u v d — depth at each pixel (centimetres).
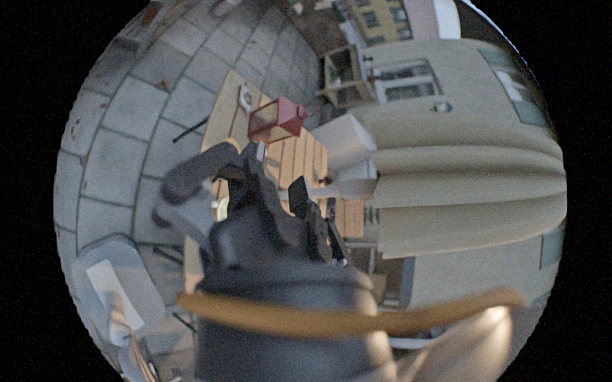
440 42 204.1
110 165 54.4
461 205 33.6
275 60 177.5
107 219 53.2
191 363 77.4
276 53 178.5
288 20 199.1
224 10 89.8
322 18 198.2
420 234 36.1
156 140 79.7
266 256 6.8
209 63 104.3
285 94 196.1
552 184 12.8
